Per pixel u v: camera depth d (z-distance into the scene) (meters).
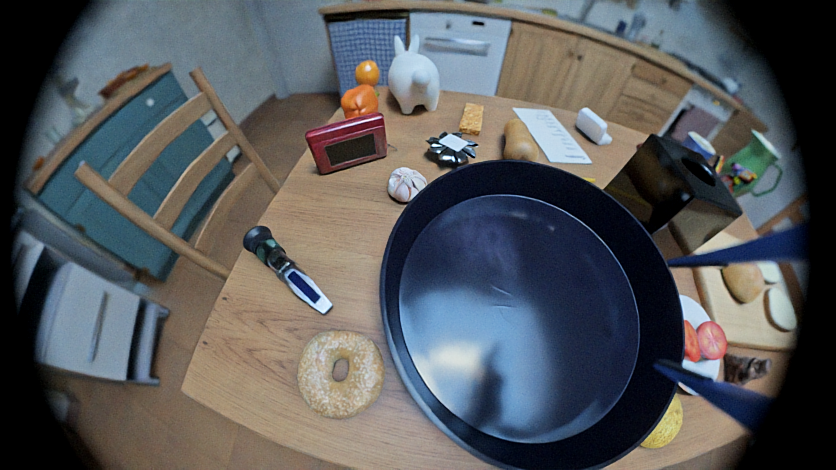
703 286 0.229
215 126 1.348
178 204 0.412
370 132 0.339
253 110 1.954
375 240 0.299
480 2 1.013
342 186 0.354
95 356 0.459
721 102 0.840
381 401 0.198
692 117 0.998
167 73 0.776
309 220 0.318
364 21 1.126
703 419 0.143
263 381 0.203
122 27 0.597
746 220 0.321
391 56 1.301
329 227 0.311
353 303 0.253
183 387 0.189
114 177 0.261
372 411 0.193
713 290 0.216
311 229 0.310
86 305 0.480
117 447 0.505
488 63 1.234
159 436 0.606
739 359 0.150
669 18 0.874
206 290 1.029
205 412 0.711
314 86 2.167
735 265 0.202
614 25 1.116
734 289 0.197
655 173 0.221
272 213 0.327
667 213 0.201
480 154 0.396
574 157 0.396
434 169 0.373
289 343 0.227
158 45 0.878
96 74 0.577
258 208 1.333
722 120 0.913
